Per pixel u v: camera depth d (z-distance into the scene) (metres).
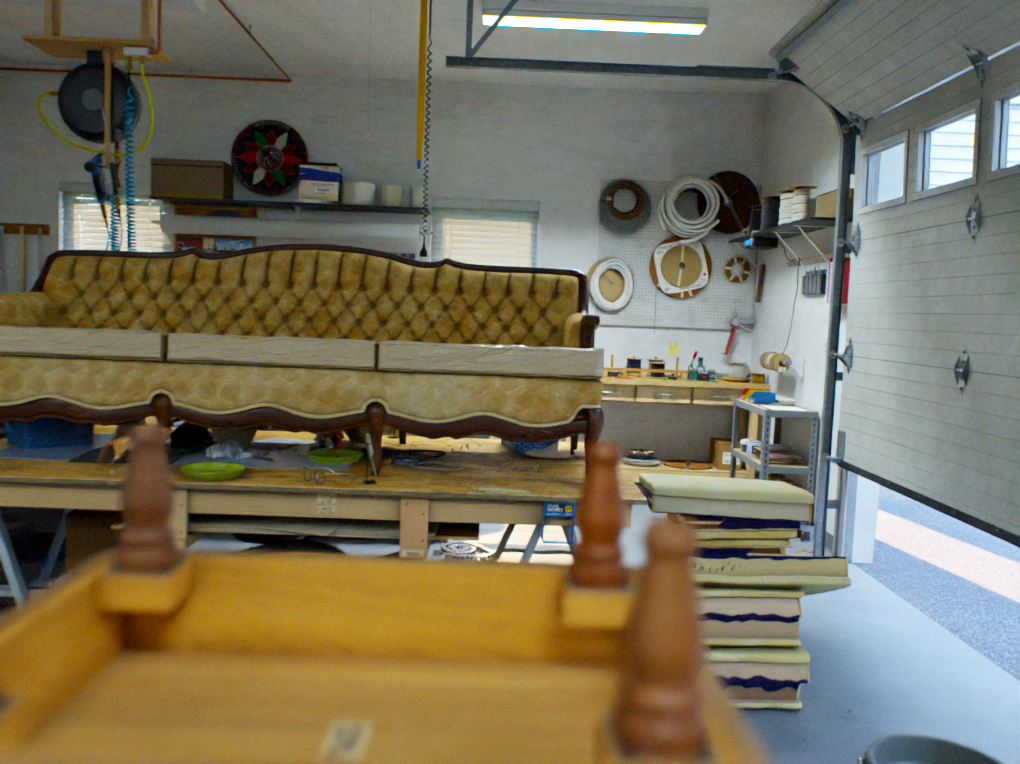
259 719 0.681
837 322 4.945
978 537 5.672
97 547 3.492
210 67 6.582
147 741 0.641
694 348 6.906
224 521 3.028
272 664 0.786
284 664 0.787
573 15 4.913
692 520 3.562
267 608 0.806
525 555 3.011
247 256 3.713
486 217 6.841
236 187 6.762
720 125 6.770
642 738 0.467
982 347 3.513
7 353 3.058
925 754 2.216
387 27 5.473
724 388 6.439
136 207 6.808
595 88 6.736
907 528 5.846
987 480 3.439
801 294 5.829
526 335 3.580
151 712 0.686
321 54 6.123
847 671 3.397
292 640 0.809
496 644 0.812
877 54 4.031
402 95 6.722
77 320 3.588
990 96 3.498
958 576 4.761
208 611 0.806
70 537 3.469
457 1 4.961
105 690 0.721
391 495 2.860
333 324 3.605
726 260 6.828
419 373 3.042
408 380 3.031
